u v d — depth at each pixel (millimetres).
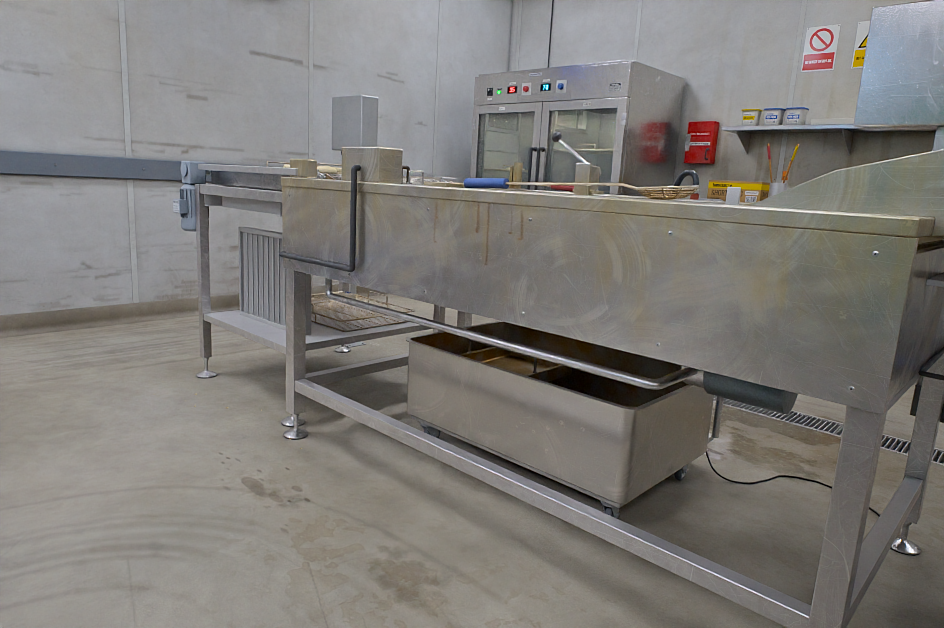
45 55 3326
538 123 4721
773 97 4366
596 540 1739
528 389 1874
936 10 1556
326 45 4503
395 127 5071
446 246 1636
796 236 1061
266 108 4258
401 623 1372
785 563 1679
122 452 2111
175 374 2933
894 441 2624
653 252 1241
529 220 1440
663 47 4866
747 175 4538
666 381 1404
